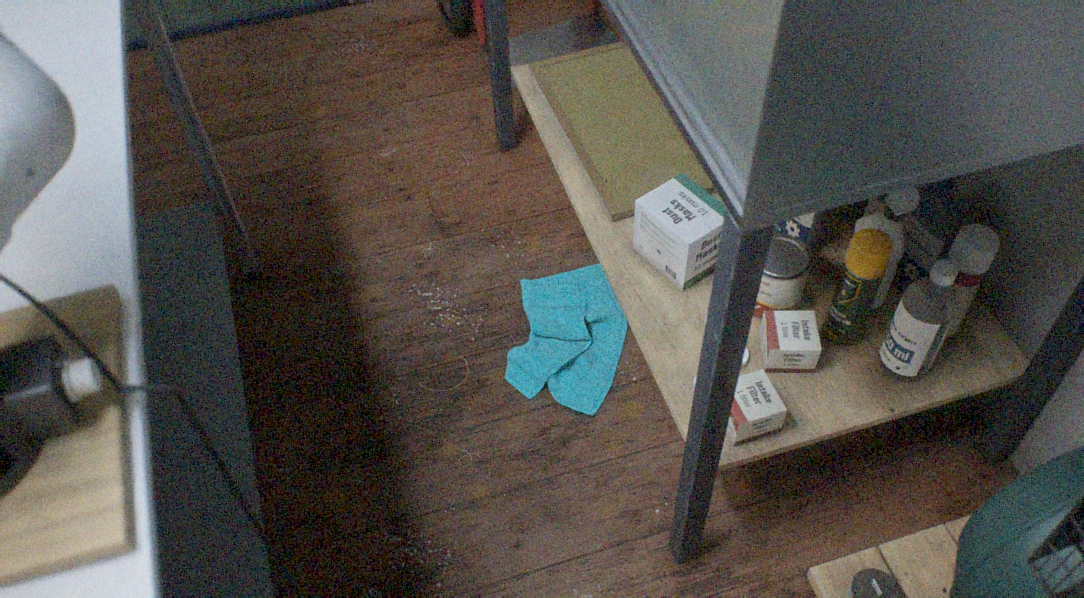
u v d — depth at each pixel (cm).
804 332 155.7
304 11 269.9
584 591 160.7
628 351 192.0
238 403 159.7
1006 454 171.8
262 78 251.9
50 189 97.5
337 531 169.1
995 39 87.3
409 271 207.4
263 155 232.7
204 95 248.1
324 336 196.8
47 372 72.1
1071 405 153.6
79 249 92.0
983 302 170.2
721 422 128.4
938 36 84.8
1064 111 98.9
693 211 165.3
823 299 168.3
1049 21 87.6
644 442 178.6
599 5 268.1
